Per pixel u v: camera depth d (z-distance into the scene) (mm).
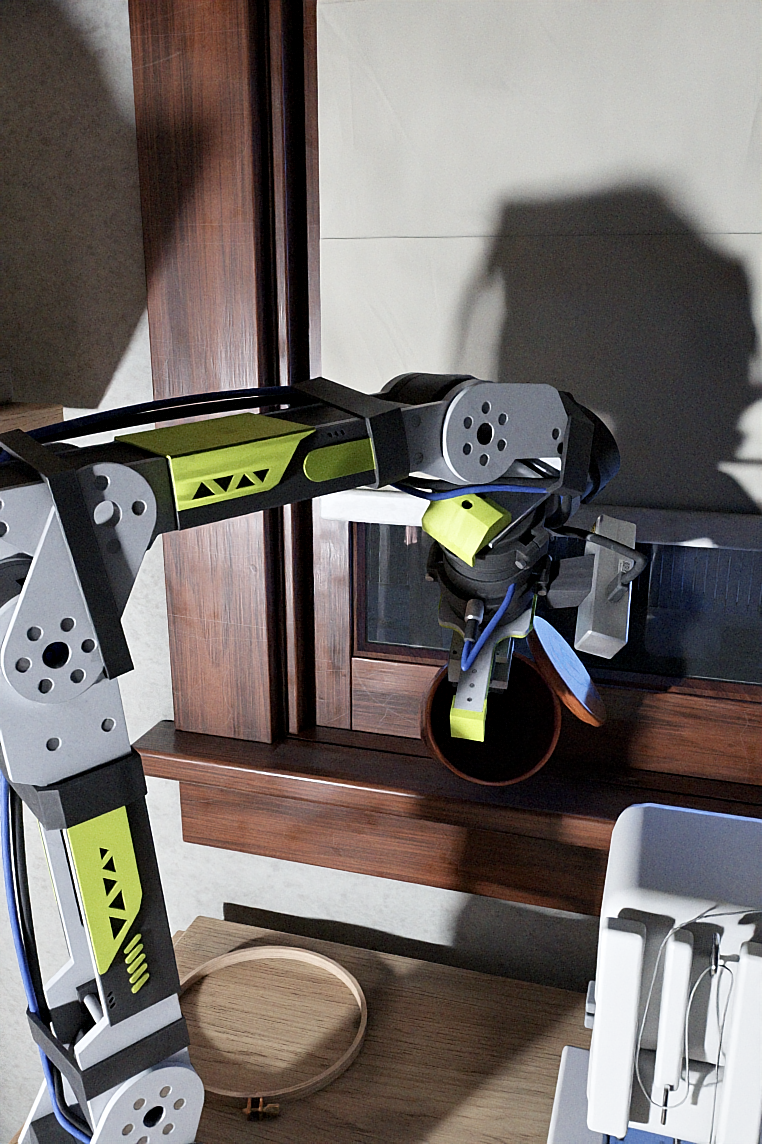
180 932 907
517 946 846
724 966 423
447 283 721
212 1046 741
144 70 714
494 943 852
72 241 789
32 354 828
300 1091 692
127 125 749
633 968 430
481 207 701
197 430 473
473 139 690
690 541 712
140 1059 491
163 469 425
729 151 645
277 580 818
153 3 699
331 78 707
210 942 858
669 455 708
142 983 478
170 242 744
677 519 711
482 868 814
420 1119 676
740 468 696
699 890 448
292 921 911
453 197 705
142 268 777
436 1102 690
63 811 430
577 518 732
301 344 787
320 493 471
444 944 868
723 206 655
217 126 709
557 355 712
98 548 411
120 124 750
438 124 694
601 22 647
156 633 868
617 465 595
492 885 816
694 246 666
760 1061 424
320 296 752
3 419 718
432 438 506
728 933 430
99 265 788
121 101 745
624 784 776
